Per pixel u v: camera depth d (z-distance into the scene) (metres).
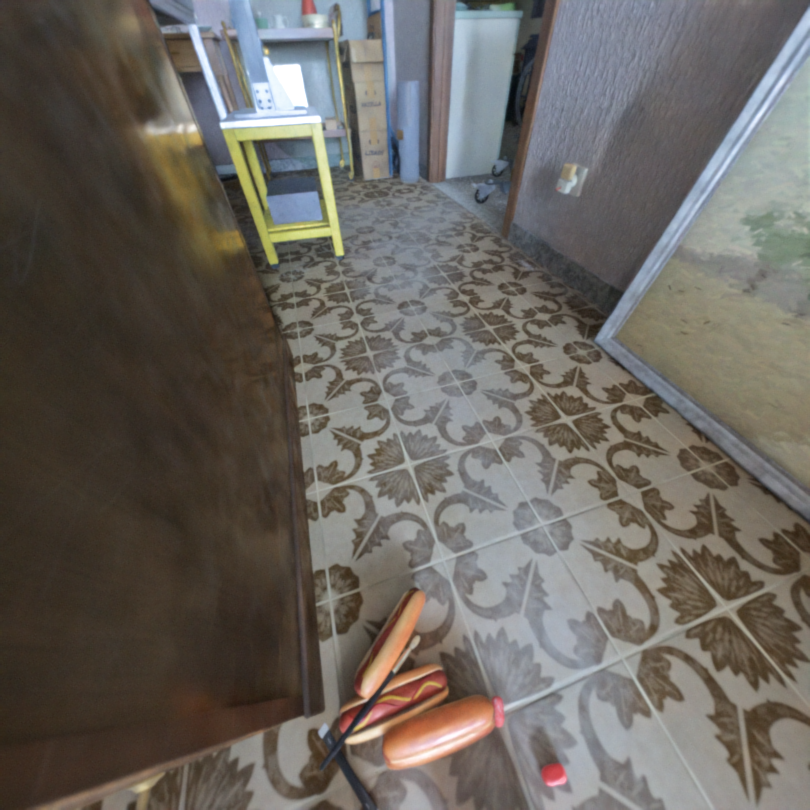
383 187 2.132
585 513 0.588
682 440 0.692
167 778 0.382
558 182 1.057
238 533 0.310
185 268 0.339
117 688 0.147
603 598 0.495
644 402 0.769
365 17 2.096
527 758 0.385
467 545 0.555
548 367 0.864
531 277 1.216
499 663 0.446
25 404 0.137
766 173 0.562
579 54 0.934
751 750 0.385
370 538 0.567
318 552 0.553
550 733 0.399
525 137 1.204
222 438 0.327
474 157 2.207
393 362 0.895
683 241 0.697
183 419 0.261
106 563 0.157
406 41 2.022
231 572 0.278
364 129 2.070
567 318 1.022
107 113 0.260
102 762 0.131
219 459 0.308
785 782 0.367
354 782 0.371
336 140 2.504
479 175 2.282
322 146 1.075
